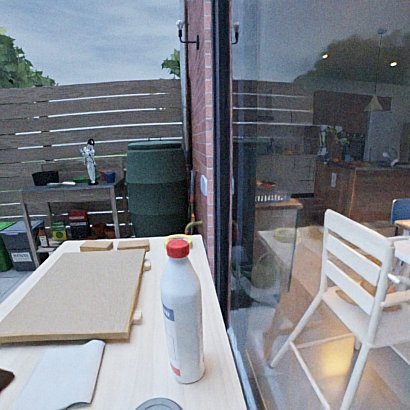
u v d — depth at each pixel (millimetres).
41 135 2203
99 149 2325
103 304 533
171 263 339
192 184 1697
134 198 1968
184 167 2067
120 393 356
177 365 362
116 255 780
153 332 499
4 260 2127
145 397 351
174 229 2073
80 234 2353
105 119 2252
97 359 404
